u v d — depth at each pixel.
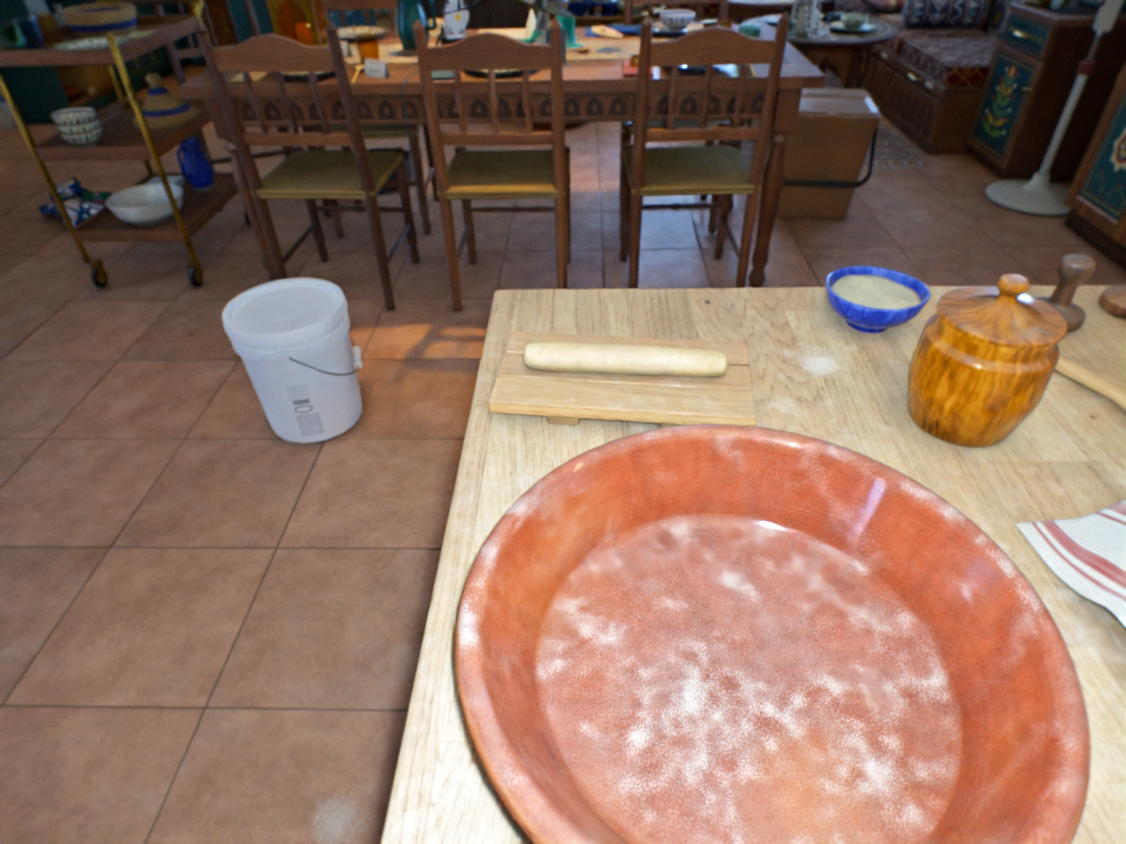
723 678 0.454
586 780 0.405
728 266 2.775
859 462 0.513
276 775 1.257
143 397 2.165
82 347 2.400
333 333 1.828
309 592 1.572
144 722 1.340
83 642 1.482
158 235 2.602
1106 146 2.736
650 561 0.531
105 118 2.780
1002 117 3.370
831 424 0.674
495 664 0.409
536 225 3.123
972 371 0.592
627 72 2.180
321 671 1.418
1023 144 3.292
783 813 0.390
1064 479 0.609
